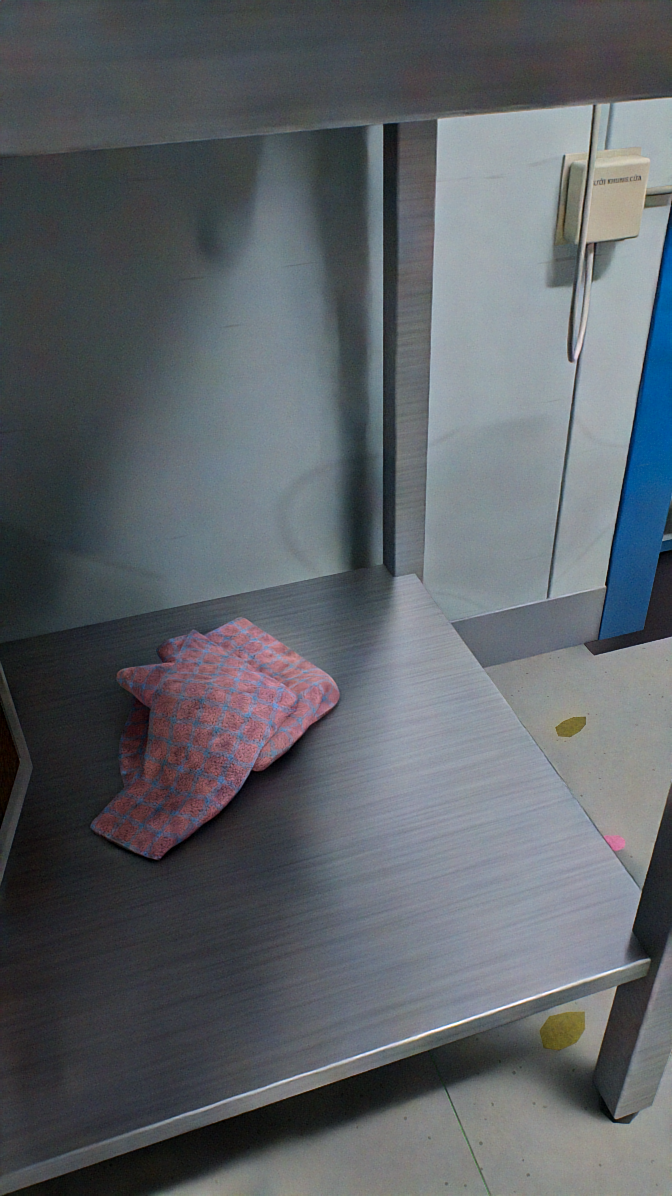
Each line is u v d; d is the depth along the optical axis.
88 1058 0.561
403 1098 0.752
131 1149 0.534
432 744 0.768
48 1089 0.547
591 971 0.598
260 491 0.943
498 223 0.862
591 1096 0.748
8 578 0.910
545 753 1.059
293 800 0.723
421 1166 0.710
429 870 0.665
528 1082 0.759
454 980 0.595
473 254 0.871
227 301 0.824
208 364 0.851
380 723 0.790
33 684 0.846
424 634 0.888
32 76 0.216
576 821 0.698
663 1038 0.654
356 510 0.992
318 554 1.009
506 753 0.757
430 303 0.808
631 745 1.065
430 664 0.851
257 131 0.238
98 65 0.219
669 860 0.556
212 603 0.940
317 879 0.662
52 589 0.932
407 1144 0.723
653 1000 0.616
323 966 0.606
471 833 0.691
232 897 0.652
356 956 0.612
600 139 0.847
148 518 0.921
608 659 1.190
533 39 0.246
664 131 0.862
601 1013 0.805
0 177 0.716
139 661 0.868
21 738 0.734
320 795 0.726
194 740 0.722
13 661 0.874
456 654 0.862
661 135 0.863
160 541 0.939
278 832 0.698
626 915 0.630
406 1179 0.703
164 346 0.829
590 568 1.149
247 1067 0.554
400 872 0.665
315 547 1.003
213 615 0.923
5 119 0.219
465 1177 0.703
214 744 0.715
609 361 0.986
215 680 0.751
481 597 1.120
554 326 0.942
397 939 0.621
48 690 0.839
